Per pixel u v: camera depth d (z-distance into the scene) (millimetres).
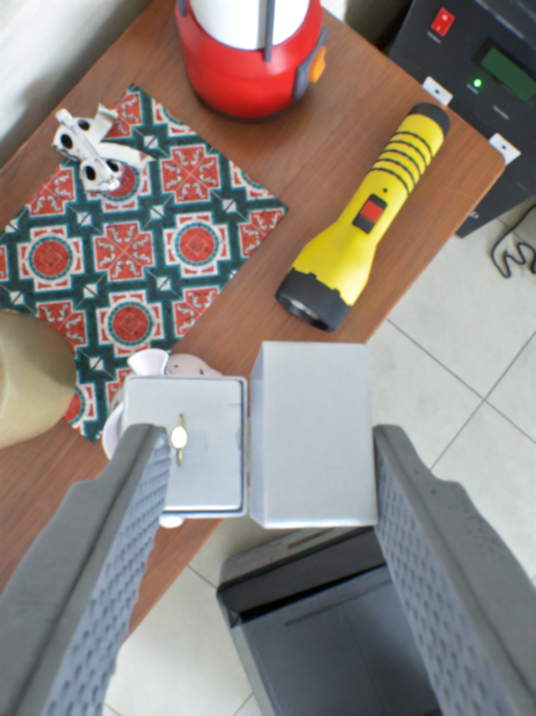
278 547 1018
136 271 355
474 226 1014
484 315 1172
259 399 167
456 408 1160
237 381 163
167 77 365
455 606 74
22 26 307
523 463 1163
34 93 358
